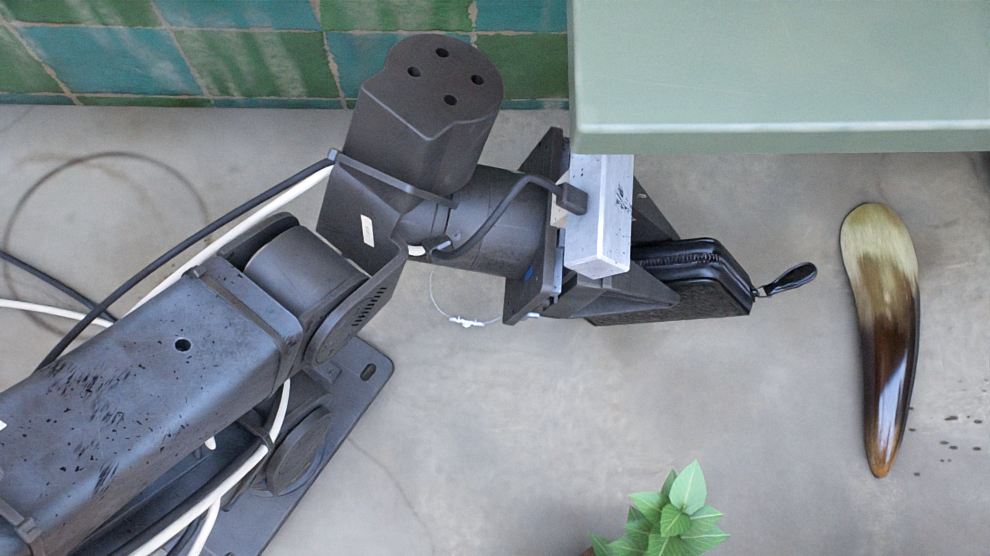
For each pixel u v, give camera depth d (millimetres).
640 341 722
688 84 349
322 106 763
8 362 713
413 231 529
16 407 386
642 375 715
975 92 349
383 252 517
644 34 354
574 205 491
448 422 705
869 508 693
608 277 537
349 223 520
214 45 673
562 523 687
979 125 347
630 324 725
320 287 473
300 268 475
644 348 721
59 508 367
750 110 347
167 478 484
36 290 728
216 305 446
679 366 717
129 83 729
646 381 714
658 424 706
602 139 351
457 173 495
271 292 473
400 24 645
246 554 669
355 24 645
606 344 721
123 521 461
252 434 529
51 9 633
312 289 472
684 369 717
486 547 682
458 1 618
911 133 350
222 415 436
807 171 759
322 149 760
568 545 683
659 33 354
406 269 735
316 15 635
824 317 729
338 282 476
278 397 548
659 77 350
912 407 711
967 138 355
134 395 408
